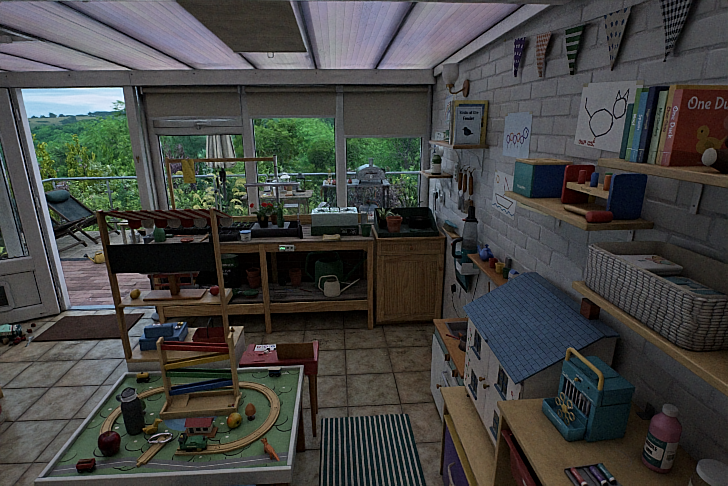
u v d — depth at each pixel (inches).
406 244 129.13
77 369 114.22
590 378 41.79
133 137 134.84
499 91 84.81
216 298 78.86
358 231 131.50
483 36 89.45
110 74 128.44
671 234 41.88
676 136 31.68
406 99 140.22
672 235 41.69
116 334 132.60
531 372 49.03
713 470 32.60
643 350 46.20
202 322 141.34
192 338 82.35
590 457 39.72
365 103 139.62
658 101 33.25
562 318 54.12
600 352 49.11
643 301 33.75
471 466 57.26
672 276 38.51
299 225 128.26
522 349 53.16
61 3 65.80
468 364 70.08
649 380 45.32
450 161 122.63
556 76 62.88
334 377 110.37
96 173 351.39
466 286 105.24
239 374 79.96
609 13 48.96
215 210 73.20
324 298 134.62
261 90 134.69
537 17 67.99
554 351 49.94
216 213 77.03
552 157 64.71
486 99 92.08
